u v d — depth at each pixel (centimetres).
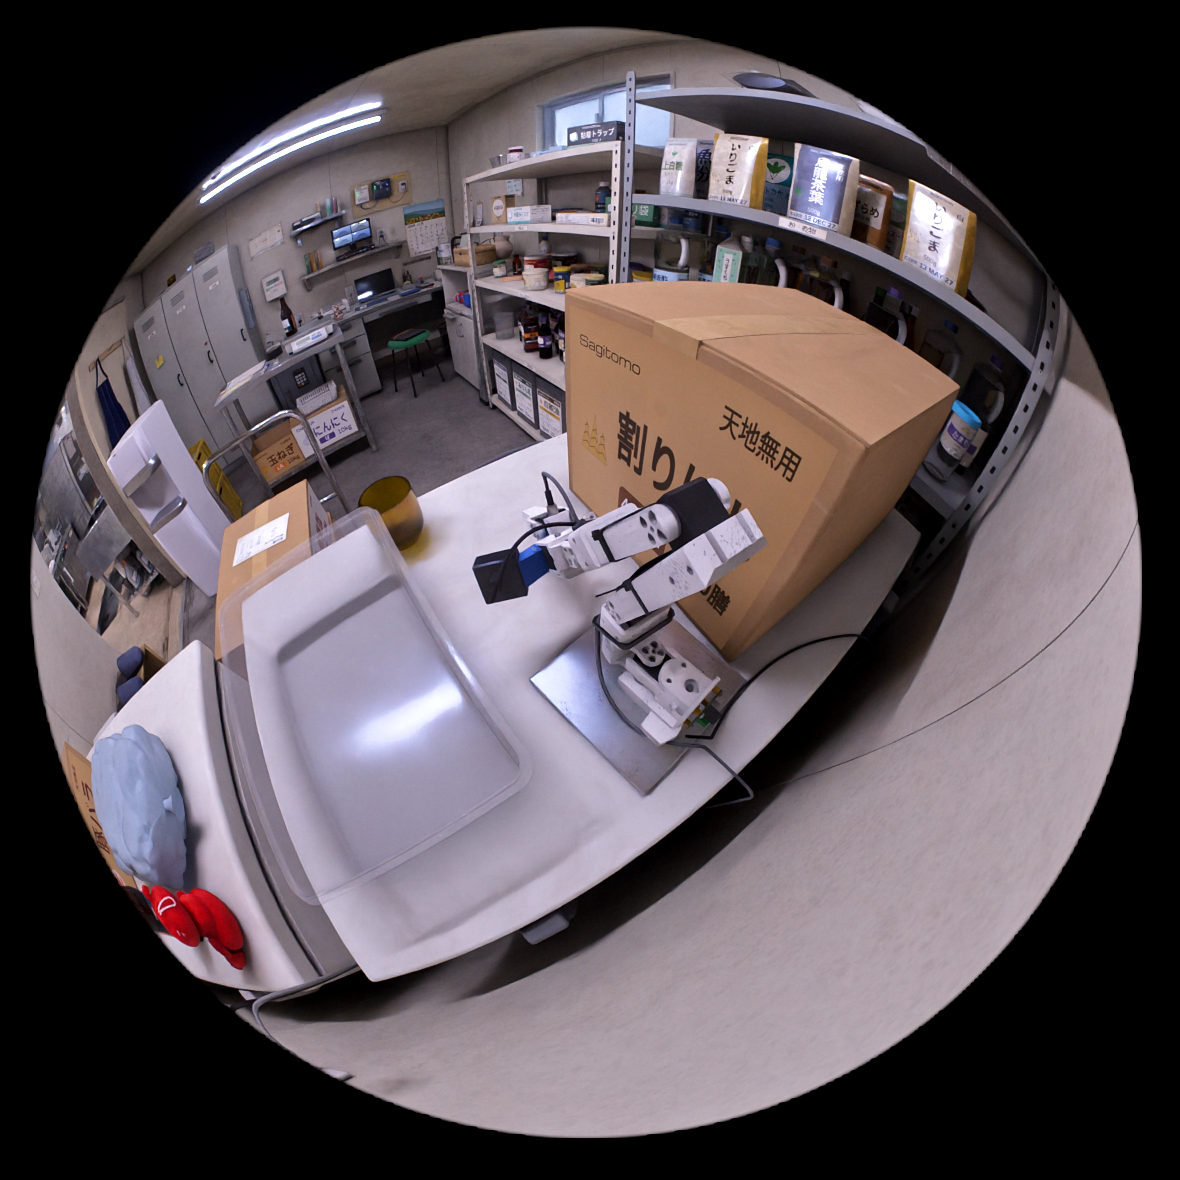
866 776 26.9
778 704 39.0
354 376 231.1
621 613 28.9
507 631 44.3
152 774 20.9
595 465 46.7
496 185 153.5
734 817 52.2
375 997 33.8
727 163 46.4
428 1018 21.8
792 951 12.4
